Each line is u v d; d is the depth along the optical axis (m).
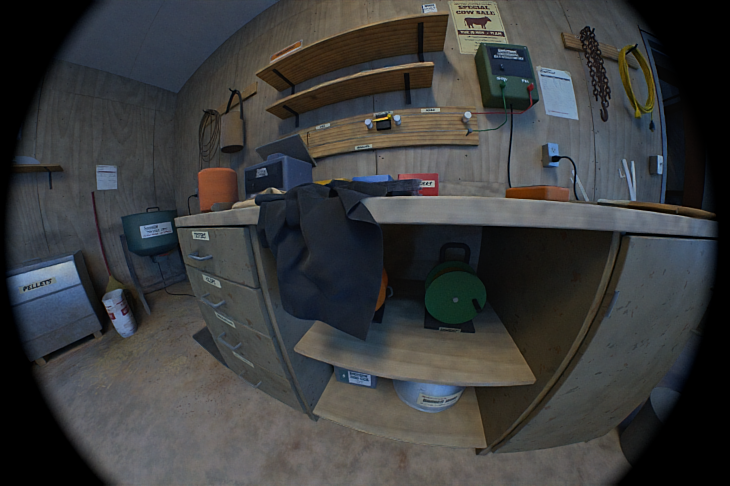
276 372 0.412
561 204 0.136
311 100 0.722
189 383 0.520
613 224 0.108
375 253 0.223
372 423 0.430
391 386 0.583
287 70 0.670
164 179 1.428
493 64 0.423
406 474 0.286
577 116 0.401
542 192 0.204
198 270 0.434
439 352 0.380
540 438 0.191
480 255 0.694
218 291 0.406
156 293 1.292
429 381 0.306
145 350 0.592
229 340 0.477
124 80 0.643
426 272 0.806
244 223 0.298
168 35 0.555
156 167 1.303
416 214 0.199
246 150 1.023
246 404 0.513
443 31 0.431
